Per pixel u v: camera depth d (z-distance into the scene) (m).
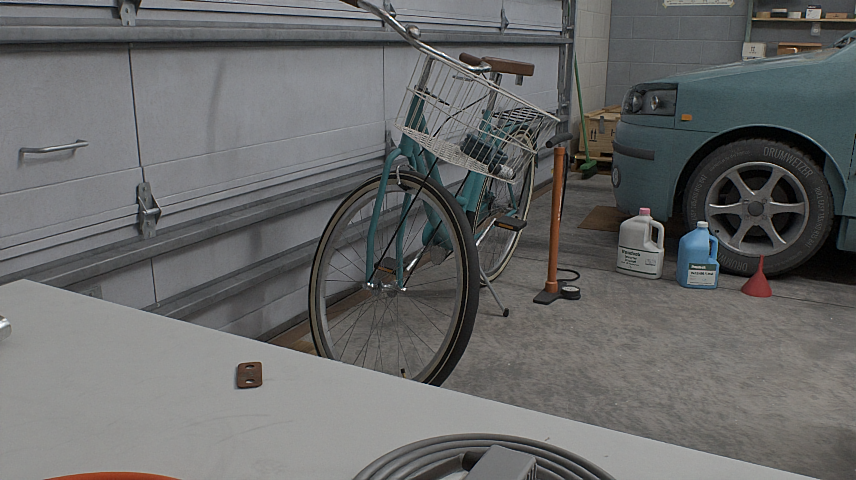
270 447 0.352
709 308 2.590
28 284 0.585
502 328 2.404
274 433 0.365
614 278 2.921
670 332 2.373
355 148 2.608
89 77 1.576
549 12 4.409
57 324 0.502
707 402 1.904
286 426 0.372
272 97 2.159
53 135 1.515
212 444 0.354
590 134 5.276
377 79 2.695
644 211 2.883
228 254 2.077
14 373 0.426
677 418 1.823
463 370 2.094
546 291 2.720
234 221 1.988
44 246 1.516
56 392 0.404
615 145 3.248
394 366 2.117
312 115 2.356
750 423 1.794
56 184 1.530
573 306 2.608
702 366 2.120
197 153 1.910
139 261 1.760
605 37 6.048
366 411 0.388
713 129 2.849
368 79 2.638
